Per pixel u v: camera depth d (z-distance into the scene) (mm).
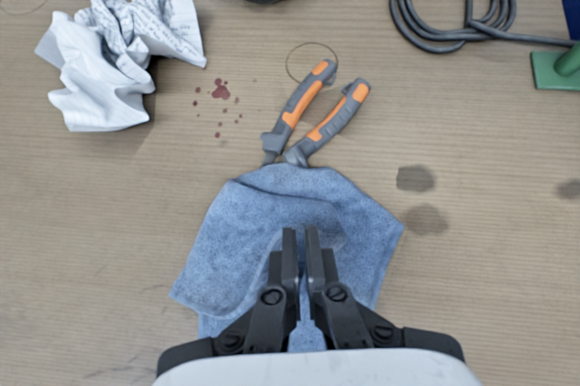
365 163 321
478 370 258
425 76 349
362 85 316
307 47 371
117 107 358
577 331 263
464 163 315
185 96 360
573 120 322
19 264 309
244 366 91
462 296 276
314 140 308
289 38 377
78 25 300
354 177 317
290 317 127
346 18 381
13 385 275
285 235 152
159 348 278
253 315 115
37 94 373
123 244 309
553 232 289
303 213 280
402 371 86
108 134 350
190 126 347
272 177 294
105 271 302
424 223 298
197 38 368
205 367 92
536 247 285
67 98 311
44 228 319
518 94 335
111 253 307
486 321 269
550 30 358
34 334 288
